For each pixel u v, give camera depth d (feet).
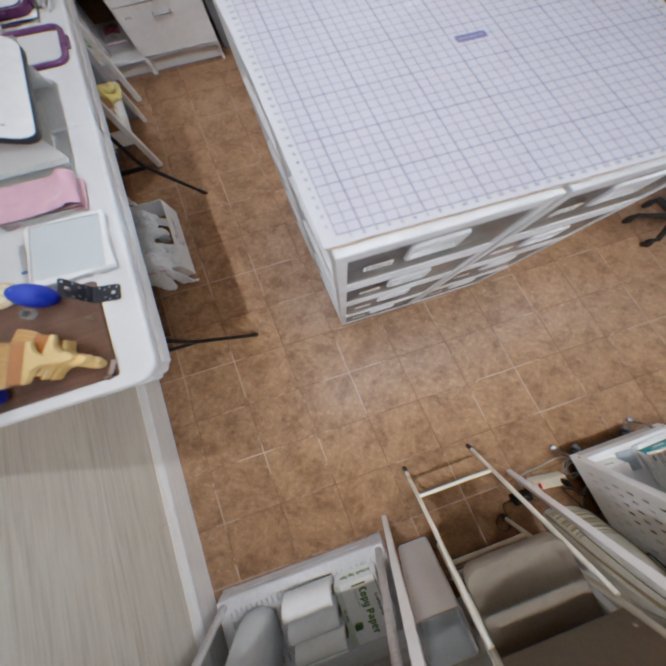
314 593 2.744
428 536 3.193
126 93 4.906
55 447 2.220
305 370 3.675
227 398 3.592
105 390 1.294
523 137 1.165
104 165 1.623
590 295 3.908
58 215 1.511
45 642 1.728
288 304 3.906
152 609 2.415
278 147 1.510
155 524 2.777
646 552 2.521
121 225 1.533
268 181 4.423
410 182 1.113
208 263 4.072
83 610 1.967
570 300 3.895
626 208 4.254
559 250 4.085
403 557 2.972
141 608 2.334
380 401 3.570
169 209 4.076
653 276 3.972
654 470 2.865
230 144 4.611
